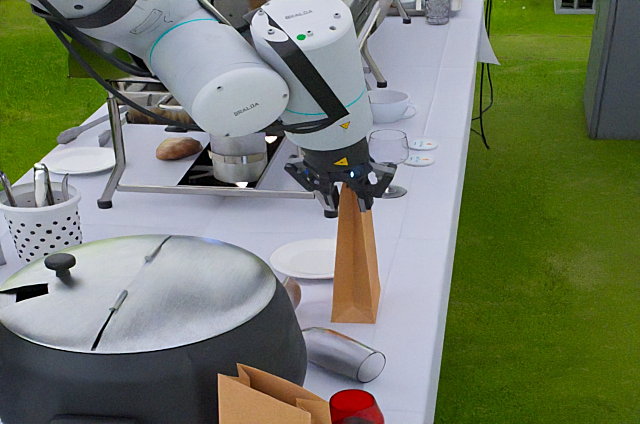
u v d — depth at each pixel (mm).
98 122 2208
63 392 999
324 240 1668
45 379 1000
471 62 2613
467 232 3260
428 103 2328
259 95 1046
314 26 1025
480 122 3788
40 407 1019
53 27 1035
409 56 2669
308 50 1023
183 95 1047
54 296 1054
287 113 1127
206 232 1731
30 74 4833
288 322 1094
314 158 1207
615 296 2877
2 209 1544
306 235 1716
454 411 2393
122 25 1022
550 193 3530
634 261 3062
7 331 1025
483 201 3477
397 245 1679
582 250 3136
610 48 3769
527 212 3392
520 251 3135
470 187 3577
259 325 1044
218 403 1025
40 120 4256
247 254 1153
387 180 1253
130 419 990
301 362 1125
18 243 1593
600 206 3428
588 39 5278
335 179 1279
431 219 1768
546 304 2840
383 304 1503
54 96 4538
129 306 1030
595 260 3076
